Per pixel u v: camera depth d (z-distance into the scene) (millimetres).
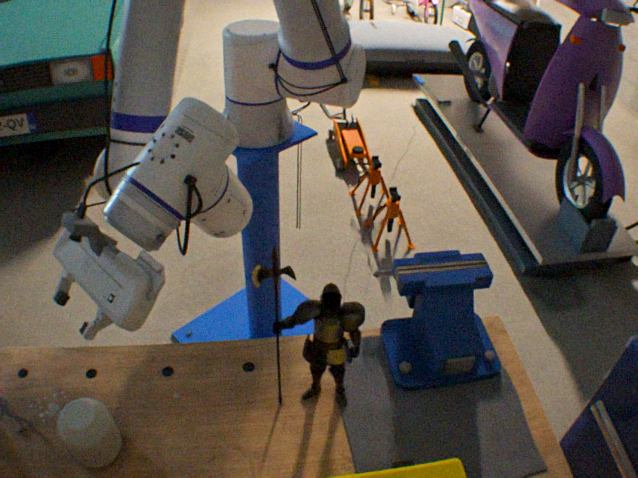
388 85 3786
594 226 1967
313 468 611
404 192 2666
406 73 3826
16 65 2101
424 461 622
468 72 2876
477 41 2977
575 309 2047
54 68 2153
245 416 666
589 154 1990
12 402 636
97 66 2202
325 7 917
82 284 618
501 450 633
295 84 1134
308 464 615
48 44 2182
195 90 3587
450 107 3094
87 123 2329
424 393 706
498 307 2048
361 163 2799
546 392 1717
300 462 617
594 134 1954
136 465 592
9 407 573
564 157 2191
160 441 624
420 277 713
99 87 2280
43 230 2292
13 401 638
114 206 610
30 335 1791
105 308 588
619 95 4074
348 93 1115
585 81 1942
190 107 631
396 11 5617
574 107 2043
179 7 716
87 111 2290
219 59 4103
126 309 576
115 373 702
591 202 2011
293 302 2010
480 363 705
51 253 2168
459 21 5258
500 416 676
